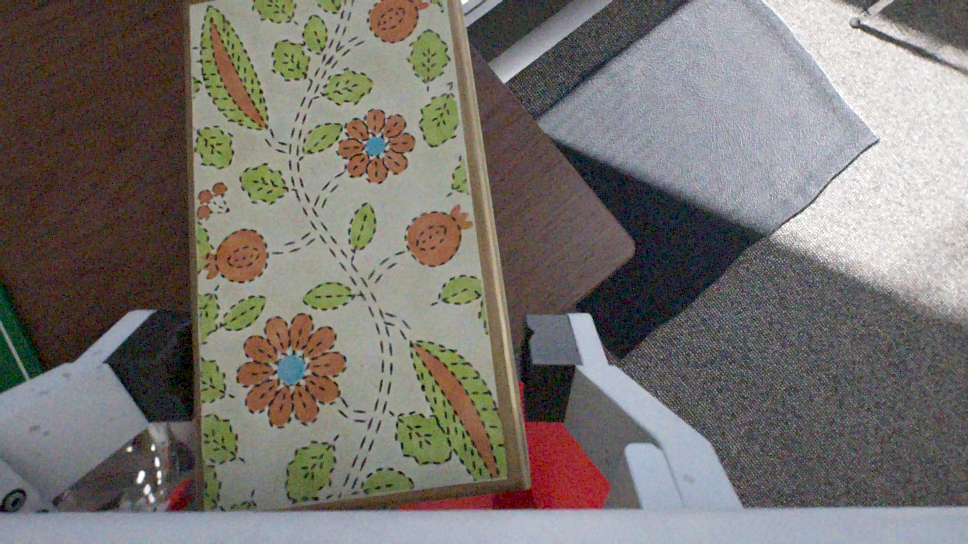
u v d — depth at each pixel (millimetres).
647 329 1003
